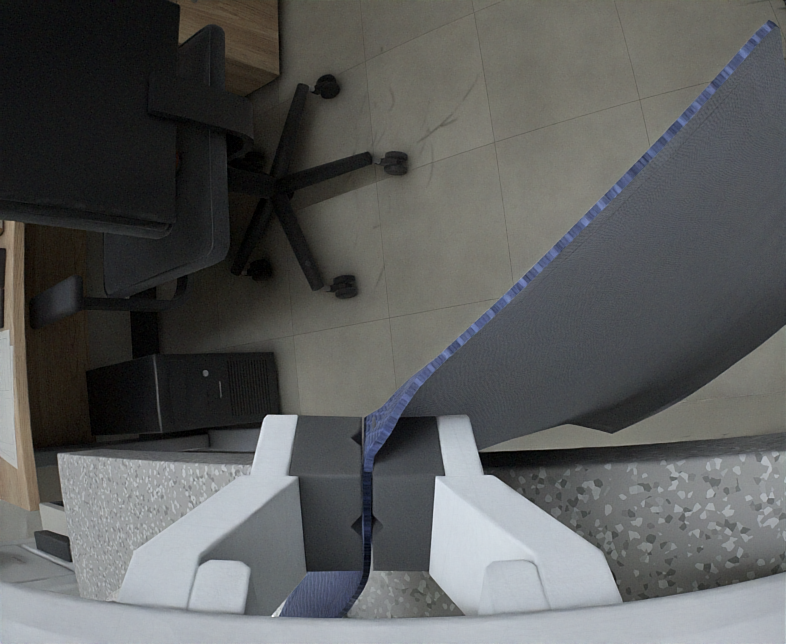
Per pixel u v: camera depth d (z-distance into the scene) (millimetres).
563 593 63
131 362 1403
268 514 77
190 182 1086
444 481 82
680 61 1014
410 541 88
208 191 1069
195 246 1079
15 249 990
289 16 1635
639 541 176
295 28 1617
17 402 964
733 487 160
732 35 949
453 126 1309
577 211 1144
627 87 1079
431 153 1342
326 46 1542
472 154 1281
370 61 1451
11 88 694
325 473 83
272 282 1640
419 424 94
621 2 1076
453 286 1306
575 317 115
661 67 1037
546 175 1181
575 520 189
